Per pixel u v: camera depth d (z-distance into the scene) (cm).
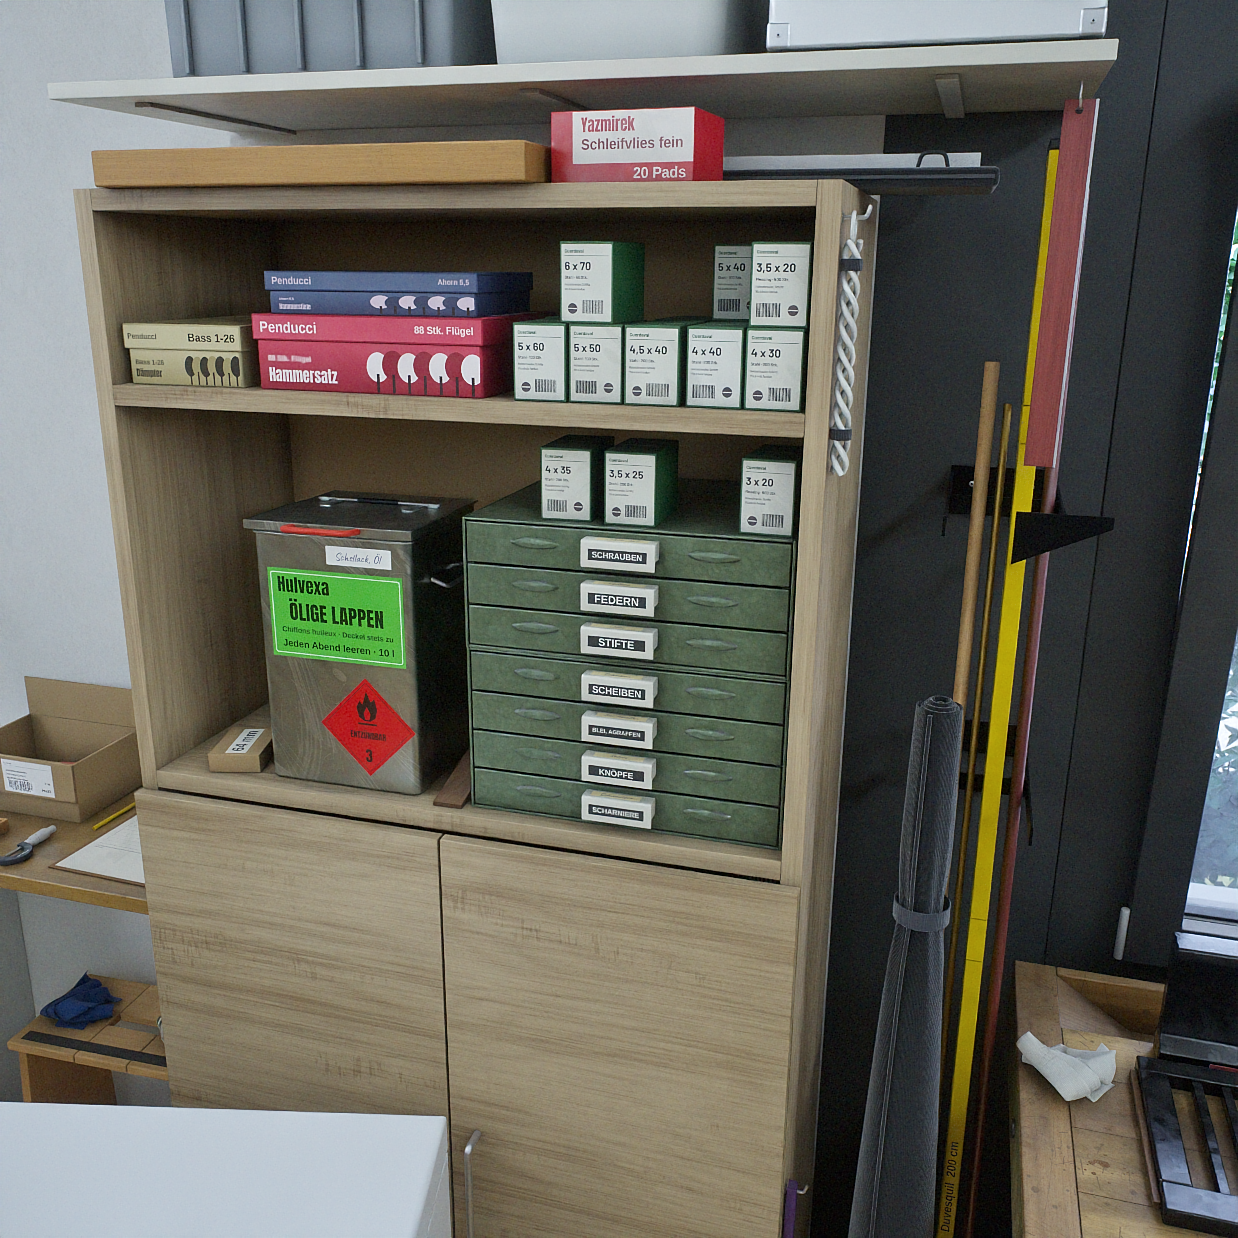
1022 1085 150.9
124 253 147.1
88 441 209.3
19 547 220.3
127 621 156.5
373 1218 131.1
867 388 168.5
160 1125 144.9
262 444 179.5
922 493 170.3
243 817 157.4
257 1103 171.2
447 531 155.2
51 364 207.1
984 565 170.5
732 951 141.5
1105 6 114.2
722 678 137.2
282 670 155.2
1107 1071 148.2
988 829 153.8
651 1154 153.3
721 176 130.7
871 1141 149.3
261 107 154.8
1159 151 150.1
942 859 137.9
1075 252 131.1
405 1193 134.6
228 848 159.6
